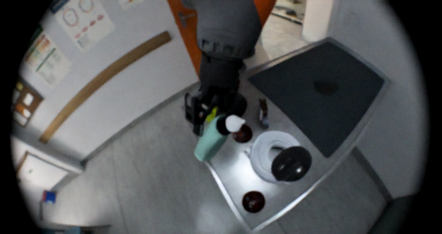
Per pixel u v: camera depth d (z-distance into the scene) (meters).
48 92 0.780
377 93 0.459
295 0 2.469
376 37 0.439
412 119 0.397
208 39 0.174
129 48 1.100
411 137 0.427
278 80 0.607
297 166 0.317
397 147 0.566
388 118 0.598
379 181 0.800
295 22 2.668
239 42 0.172
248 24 0.155
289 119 0.505
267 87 0.596
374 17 0.371
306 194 0.357
